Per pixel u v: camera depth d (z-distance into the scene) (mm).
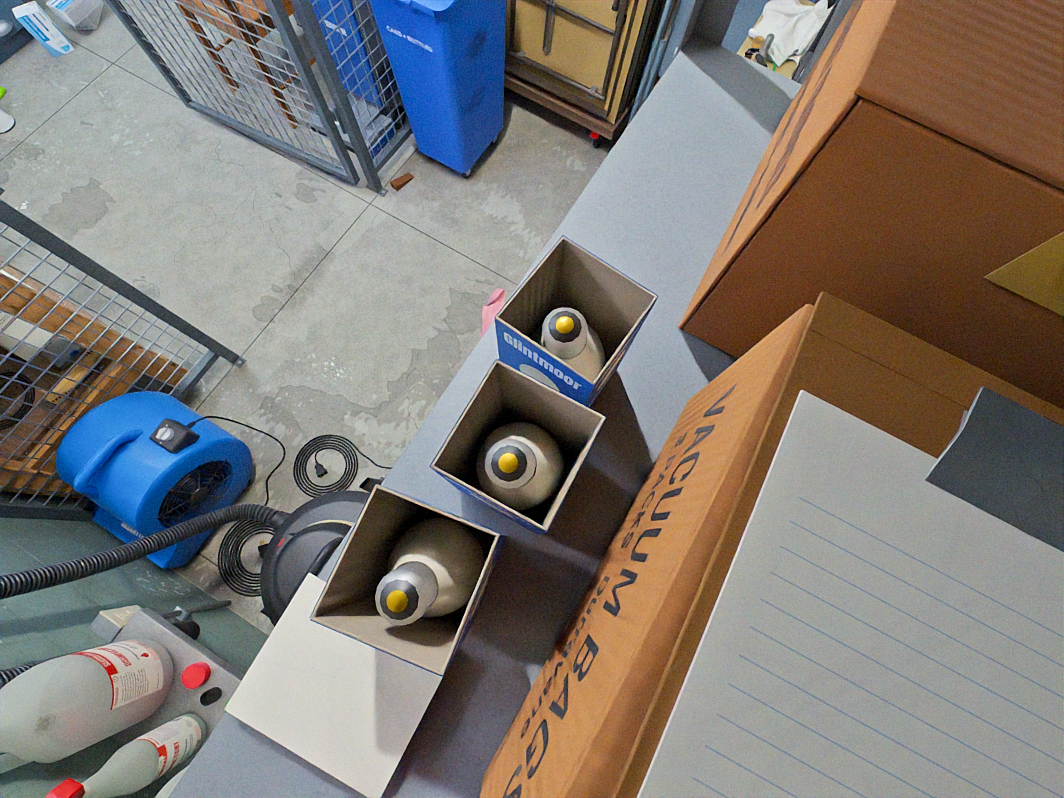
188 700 885
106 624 1100
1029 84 182
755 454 187
